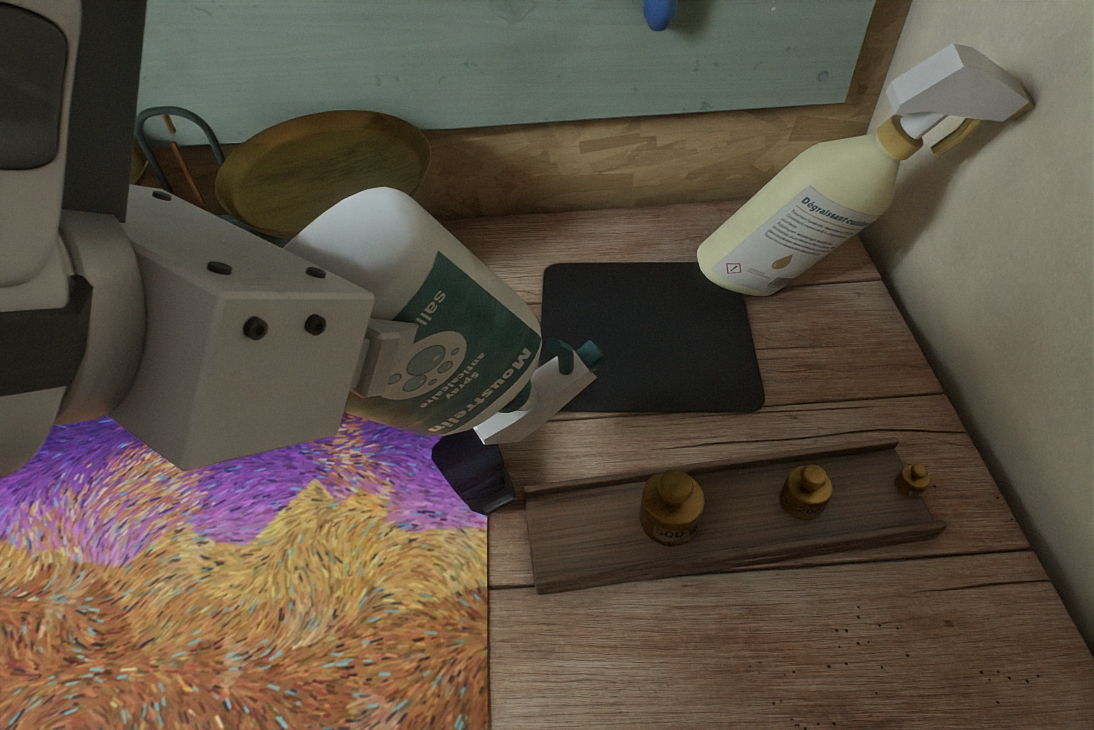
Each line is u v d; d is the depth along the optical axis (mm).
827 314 673
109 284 175
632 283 706
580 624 486
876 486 534
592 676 463
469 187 778
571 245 753
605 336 659
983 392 587
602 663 468
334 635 485
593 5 609
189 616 498
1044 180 502
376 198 270
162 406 185
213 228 231
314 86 649
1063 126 481
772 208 582
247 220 575
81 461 590
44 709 461
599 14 615
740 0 613
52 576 522
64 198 173
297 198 601
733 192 804
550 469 570
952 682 452
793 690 453
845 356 637
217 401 183
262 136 638
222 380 182
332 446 590
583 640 479
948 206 618
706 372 626
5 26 132
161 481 574
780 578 502
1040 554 533
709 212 781
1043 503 526
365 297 217
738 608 489
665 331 661
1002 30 534
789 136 753
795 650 469
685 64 654
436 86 656
